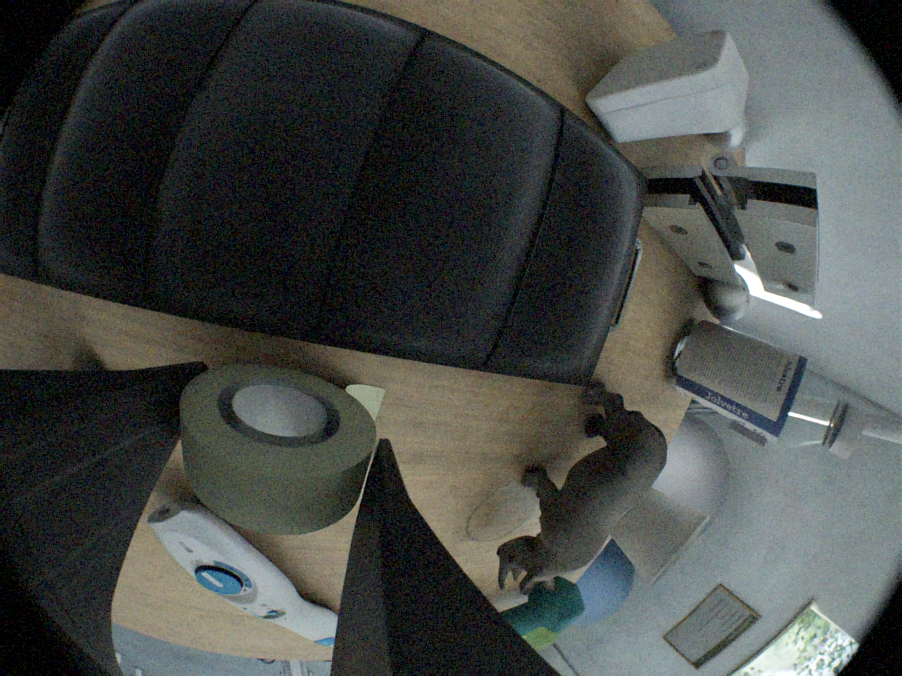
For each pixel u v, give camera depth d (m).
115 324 0.063
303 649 0.153
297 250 0.069
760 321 0.787
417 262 0.079
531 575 0.131
